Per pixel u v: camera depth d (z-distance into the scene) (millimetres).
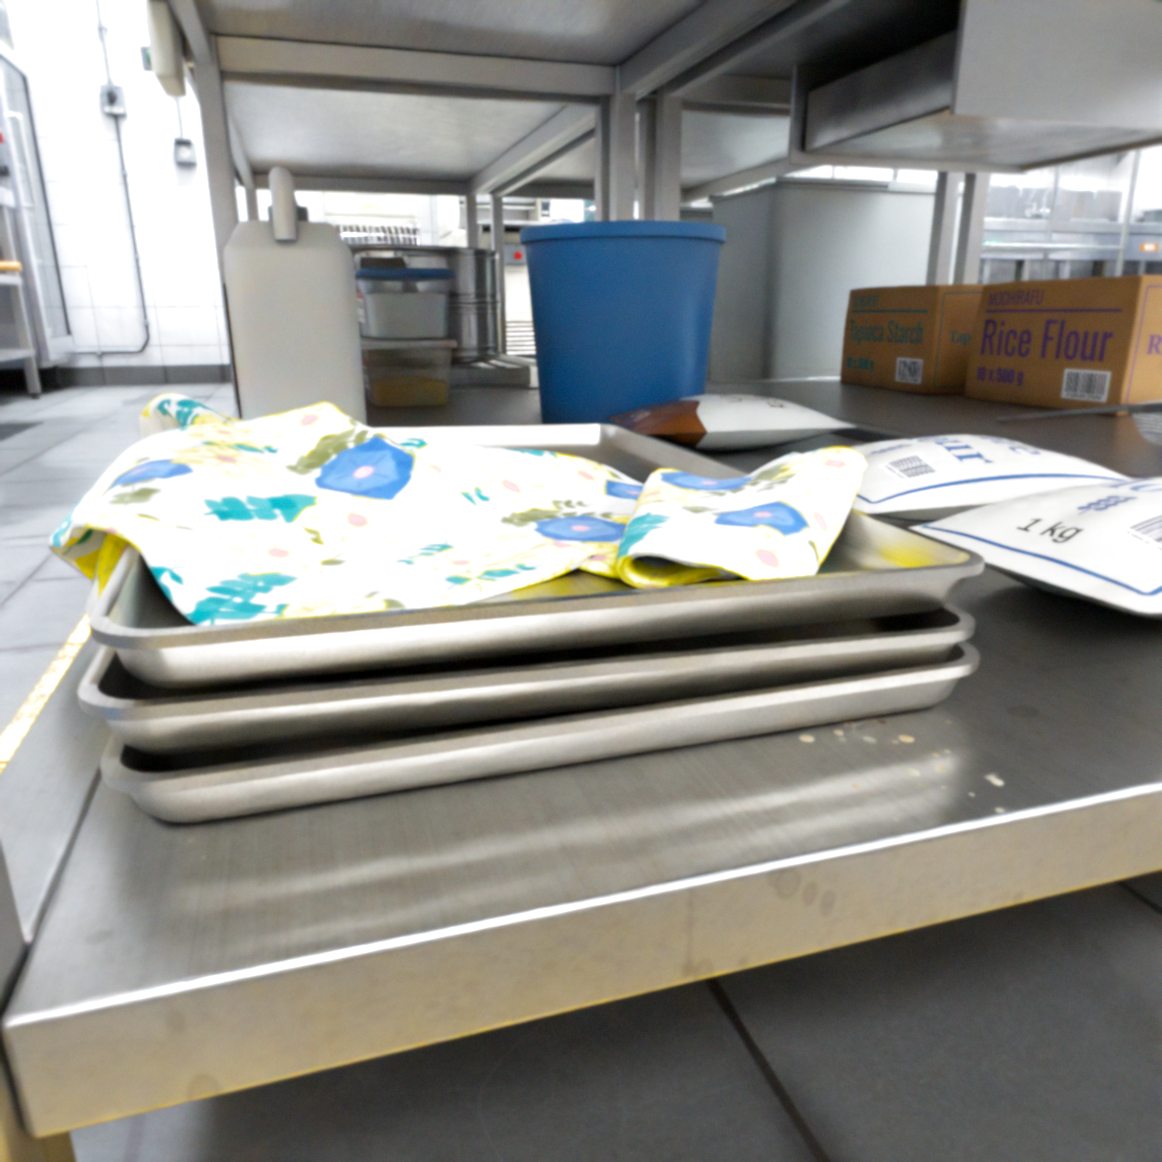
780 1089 435
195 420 529
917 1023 475
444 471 436
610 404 1087
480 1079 442
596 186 1739
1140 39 1271
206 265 4716
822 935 258
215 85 1407
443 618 261
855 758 303
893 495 559
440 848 254
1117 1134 410
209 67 1398
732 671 303
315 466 438
